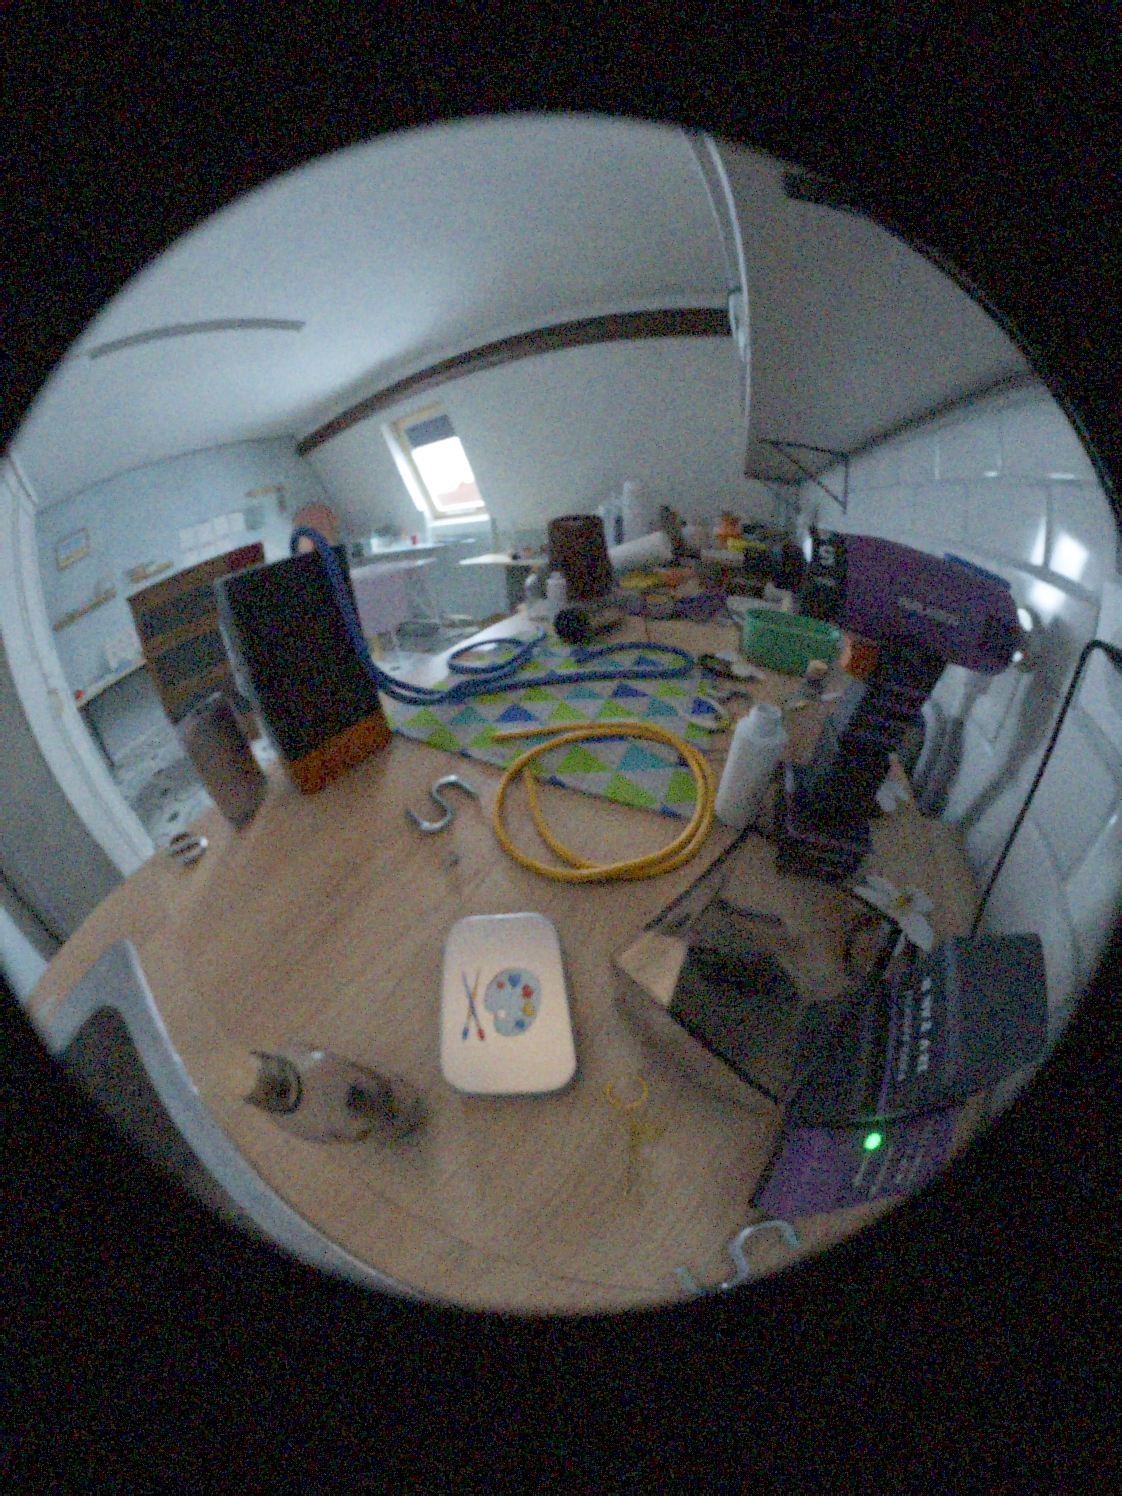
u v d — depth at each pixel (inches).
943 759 7.23
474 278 34.82
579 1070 4.14
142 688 76.55
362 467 111.59
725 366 50.25
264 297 18.66
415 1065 4.30
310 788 10.54
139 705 76.10
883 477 13.78
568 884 8.01
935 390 4.42
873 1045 2.19
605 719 13.76
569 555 24.49
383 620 66.55
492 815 9.74
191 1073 2.27
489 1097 3.69
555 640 21.35
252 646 7.91
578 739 12.64
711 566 32.67
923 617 3.99
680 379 57.62
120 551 55.26
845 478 21.03
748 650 18.30
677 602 23.92
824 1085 2.42
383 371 71.89
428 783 11.27
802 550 5.27
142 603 46.86
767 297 4.50
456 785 10.97
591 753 12.03
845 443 16.86
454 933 6.27
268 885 7.47
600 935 6.82
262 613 7.91
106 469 33.24
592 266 32.34
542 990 5.26
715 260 23.89
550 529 24.50
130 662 60.89
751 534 44.76
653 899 7.47
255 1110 2.35
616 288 40.01
